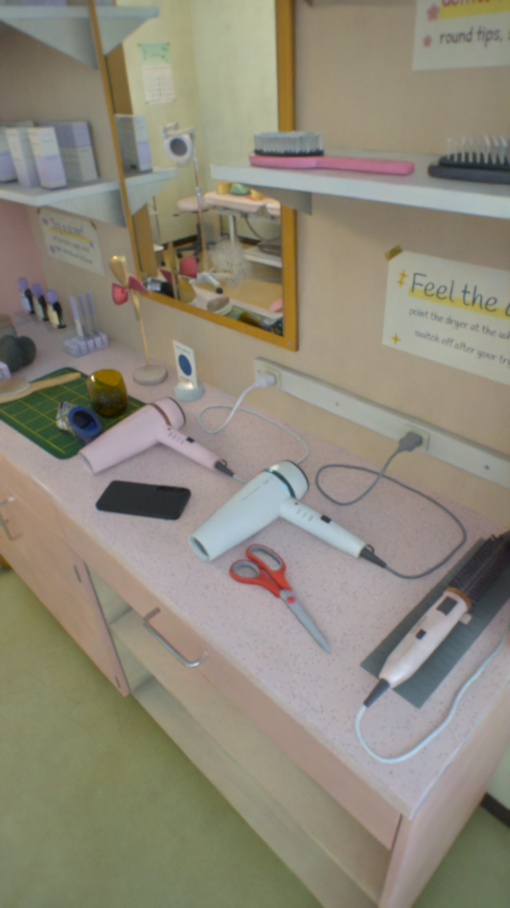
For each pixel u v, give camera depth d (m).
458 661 0.673
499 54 0.583
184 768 1.398
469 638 0.696
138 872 1.217
